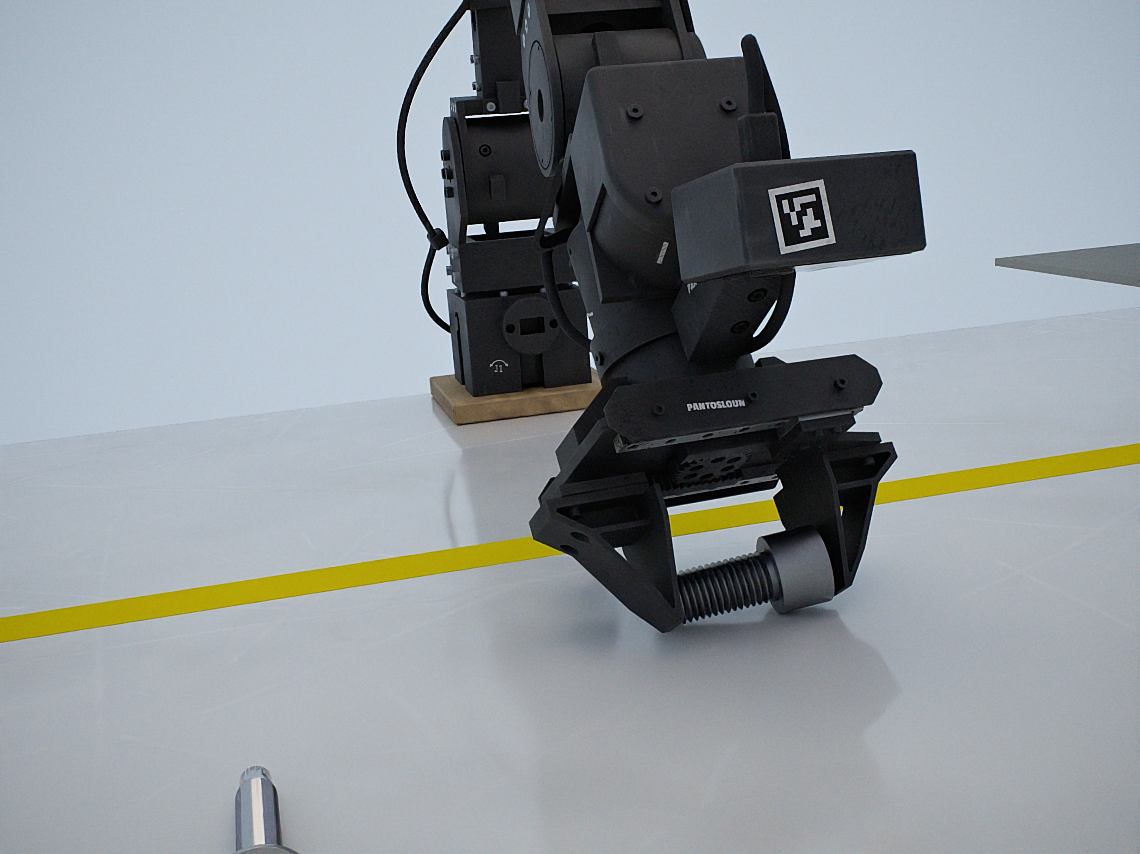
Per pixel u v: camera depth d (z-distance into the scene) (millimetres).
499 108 834
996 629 462
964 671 430
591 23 561
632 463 489
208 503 719
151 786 395
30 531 691
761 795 361
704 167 445
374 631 508
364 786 385
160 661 495
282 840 358
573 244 523
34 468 840
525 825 355
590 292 514
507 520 641
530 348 870
